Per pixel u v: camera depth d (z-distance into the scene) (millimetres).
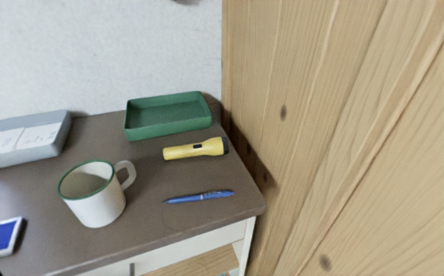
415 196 224
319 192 343
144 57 603
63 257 308
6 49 480
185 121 547
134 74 620
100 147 514
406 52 187
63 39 511
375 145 258
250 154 664
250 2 479
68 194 335
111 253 315
